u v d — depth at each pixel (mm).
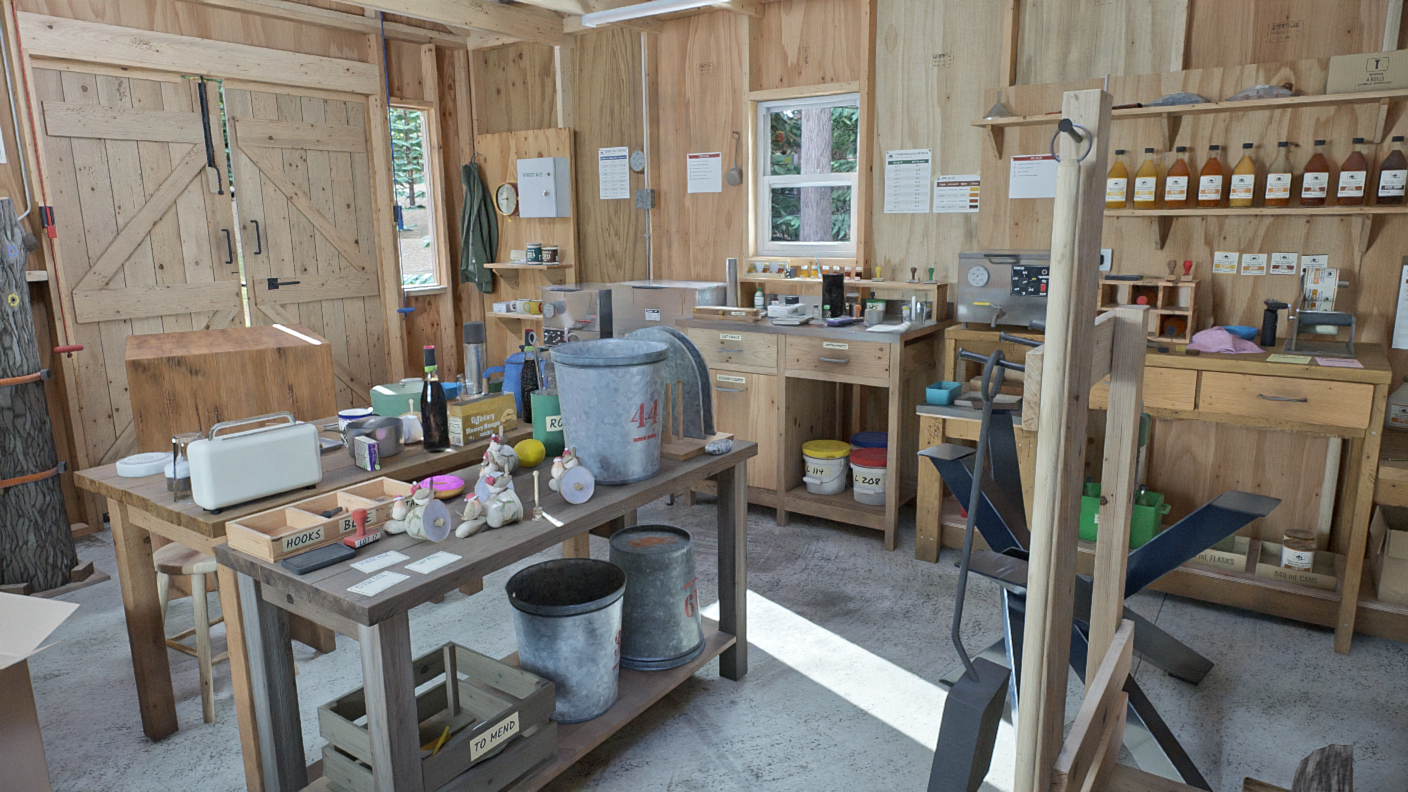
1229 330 3061
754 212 4384
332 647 2788
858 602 3091
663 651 2359
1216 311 3248
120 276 3950
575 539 2810
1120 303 3294
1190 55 3241
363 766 1945
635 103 4735
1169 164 3253
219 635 2910
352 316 4934
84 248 3823
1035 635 990
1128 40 3348
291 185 4543
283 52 4355
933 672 2616
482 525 1811
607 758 2223
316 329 4762
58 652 2809
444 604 3120
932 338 3795
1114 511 1358
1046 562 972
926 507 3398
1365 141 2916
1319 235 3031
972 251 3493
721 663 2597
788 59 4174
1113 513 1360
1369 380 2508
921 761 2194
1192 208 3235
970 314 3438
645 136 4609
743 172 4322
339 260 4833
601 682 2124
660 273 4815
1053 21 3486
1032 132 3509
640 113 4727
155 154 4017
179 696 2540
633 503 2045
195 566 2385
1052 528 967
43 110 3637
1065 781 1050
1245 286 3182
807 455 3789
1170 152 3245
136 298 3997
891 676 2597
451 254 5443
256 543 1685
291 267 4609
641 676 2329
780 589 3207
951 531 3452
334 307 4837
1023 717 1015
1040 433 952
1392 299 2946
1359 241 2970
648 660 2353
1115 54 3381
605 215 4992
